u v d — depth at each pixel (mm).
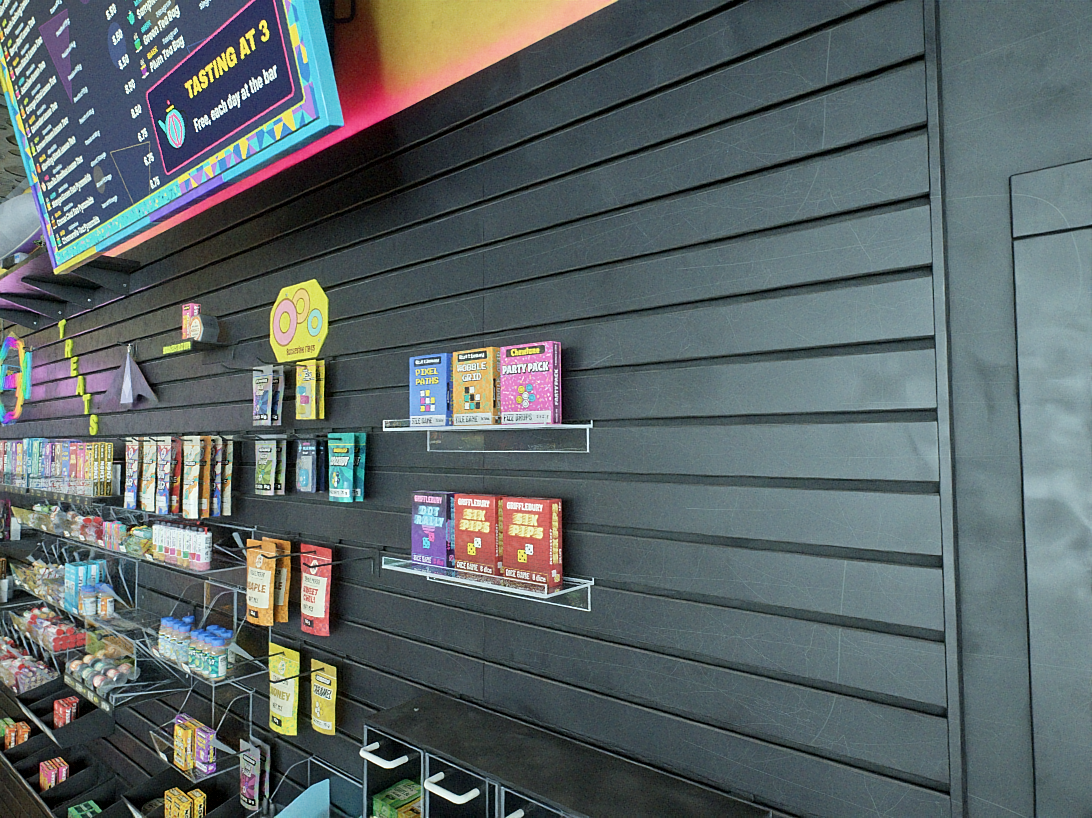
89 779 2226
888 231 742
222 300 1782
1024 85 684
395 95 1360
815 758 774
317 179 1501
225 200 1790
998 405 689
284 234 1596
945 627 693
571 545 1010
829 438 775
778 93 828
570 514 1013
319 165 1497
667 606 902
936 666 699
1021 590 671
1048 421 651
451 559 1101
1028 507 658
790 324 809
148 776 1991
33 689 2371
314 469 1388
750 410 837
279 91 979
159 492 1689
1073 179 645
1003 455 685
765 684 813
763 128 839
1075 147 656
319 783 1369
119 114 1310
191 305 1759
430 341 1242
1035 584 653
